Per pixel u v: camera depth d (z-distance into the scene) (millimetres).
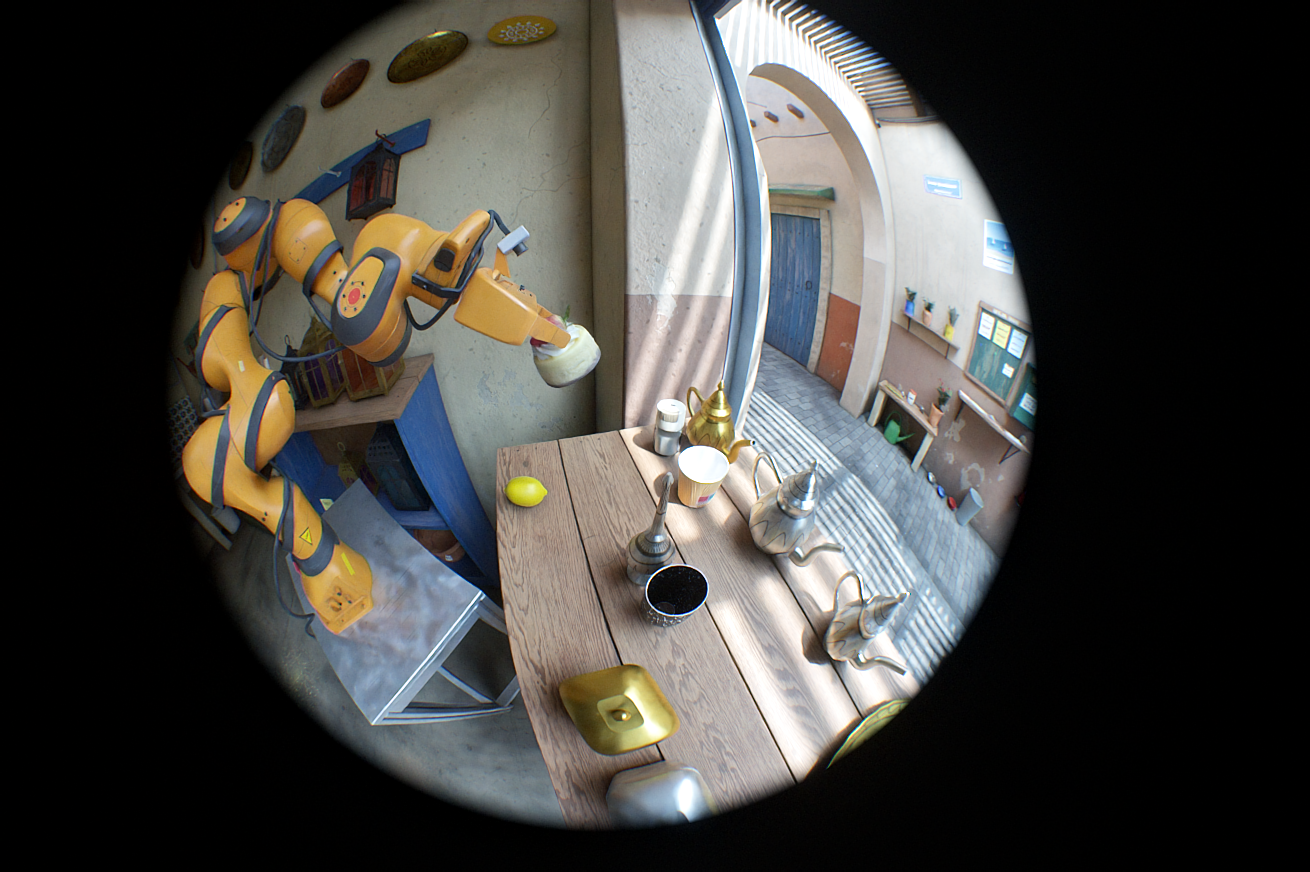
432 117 364
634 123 361
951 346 597
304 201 110
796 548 295
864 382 1728
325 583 150
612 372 739
